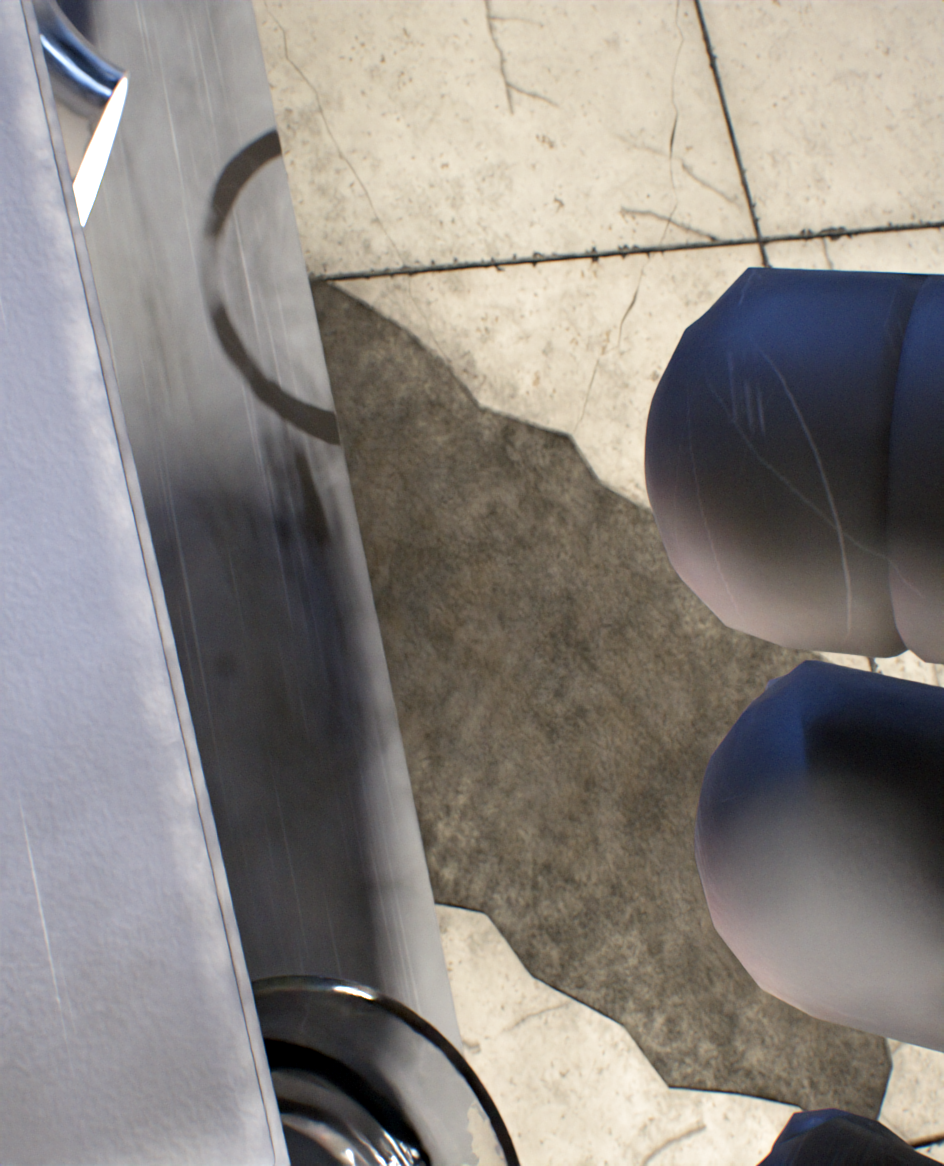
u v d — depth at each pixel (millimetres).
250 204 593
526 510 1646
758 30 1857
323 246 1662
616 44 1807
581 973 1540
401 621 1585
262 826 538
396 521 1610
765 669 1664
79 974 264
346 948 534
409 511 1616
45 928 265
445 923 1517
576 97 1778
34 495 282
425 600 1596
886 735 110
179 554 554
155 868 271
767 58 1851
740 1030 1562
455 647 1592
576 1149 1493
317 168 1682
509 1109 1488
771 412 97
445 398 1656
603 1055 1521
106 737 275
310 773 546
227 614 553
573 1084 1507
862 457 95
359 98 1714
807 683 114
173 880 271
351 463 1614
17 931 263
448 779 1557
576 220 1739
